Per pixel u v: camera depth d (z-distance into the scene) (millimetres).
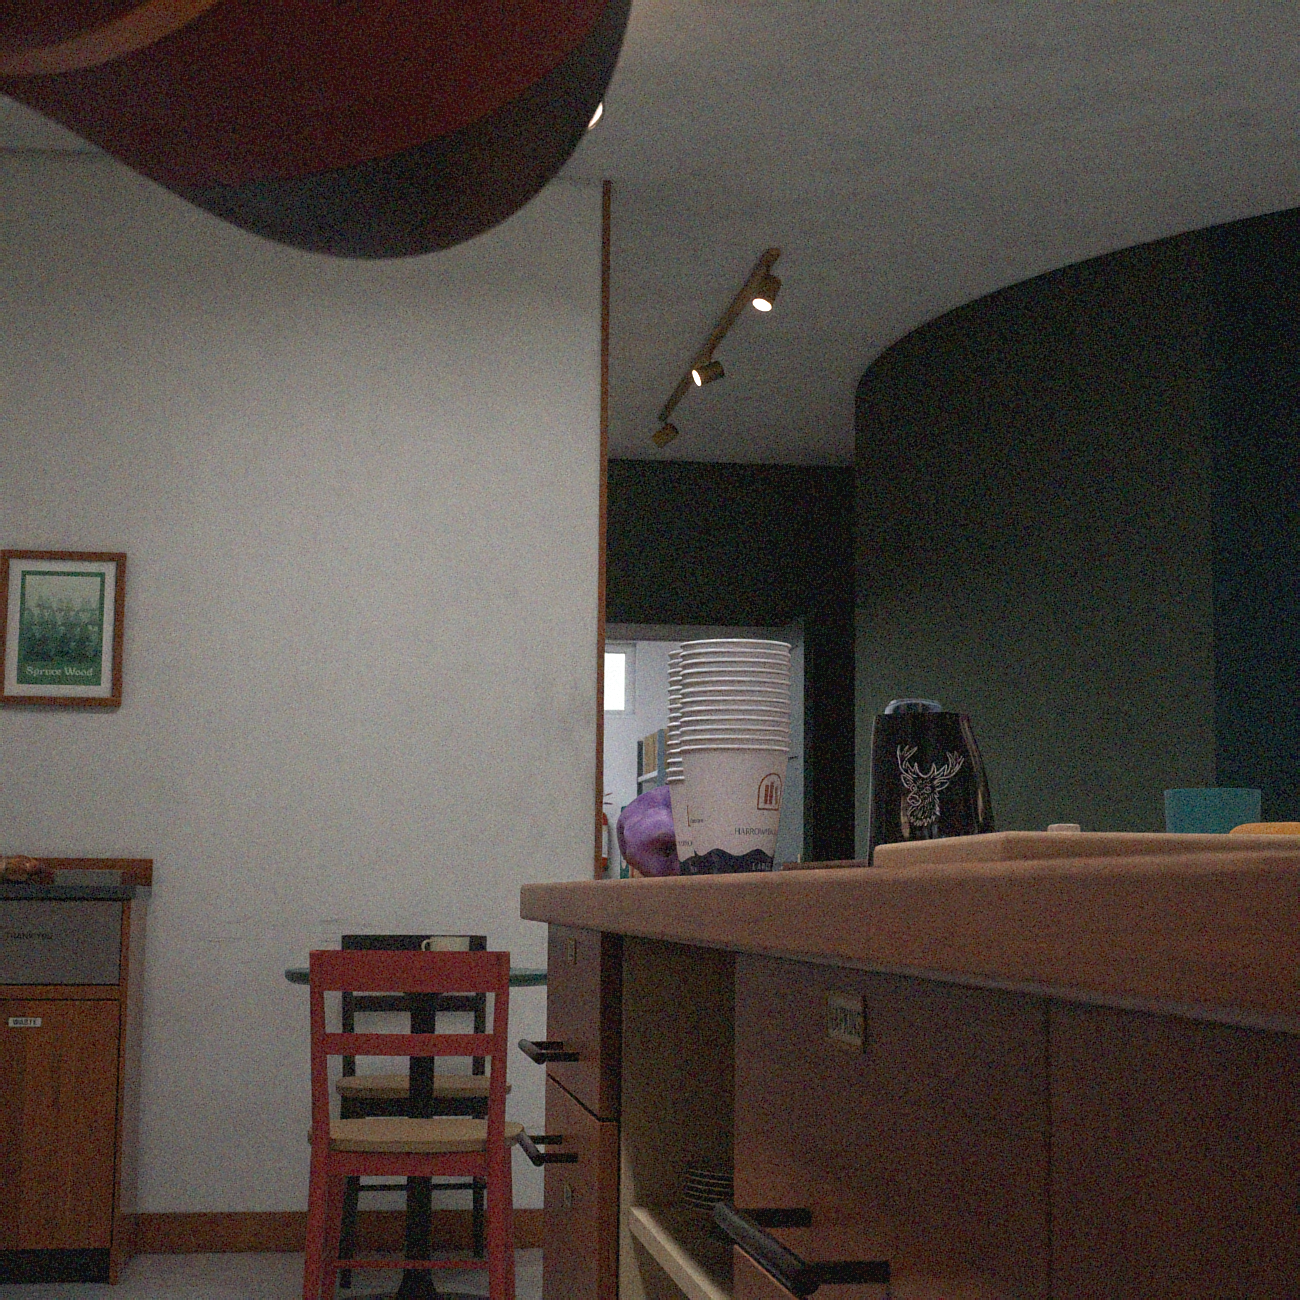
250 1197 5832
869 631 8323
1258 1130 569
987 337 7405
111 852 5880
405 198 504
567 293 6220
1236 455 6518
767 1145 1215
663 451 10094
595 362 6210
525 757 6060
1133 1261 655
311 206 498
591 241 6247
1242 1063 580
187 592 5983
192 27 418
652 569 10240
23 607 5908
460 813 6019
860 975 1008
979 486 7396
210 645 5976
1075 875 621
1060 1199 722
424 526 6092
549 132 517
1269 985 489
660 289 7395
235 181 485
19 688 5884
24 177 6047
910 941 798
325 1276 4564
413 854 5989
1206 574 6555
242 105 450
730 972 2023
